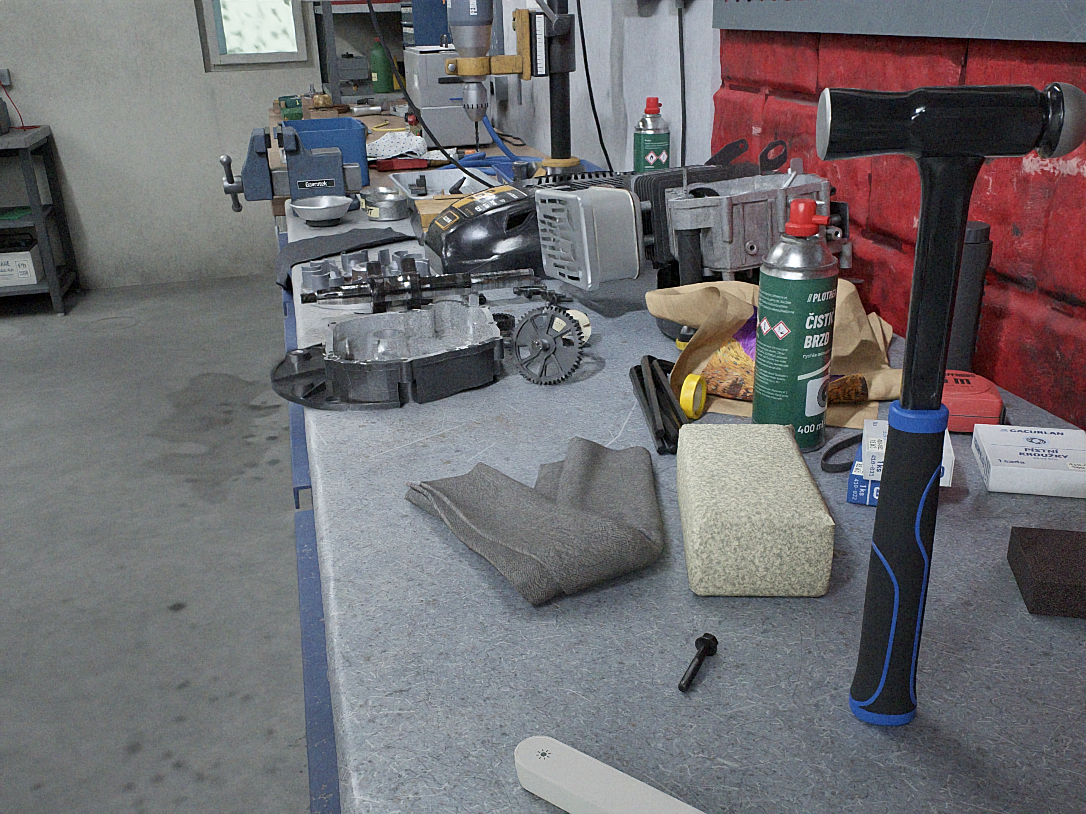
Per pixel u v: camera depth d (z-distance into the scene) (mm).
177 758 1819
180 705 1958
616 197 1150
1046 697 549
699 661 575
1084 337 898
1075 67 865
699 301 946
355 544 728
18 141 4169
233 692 1991
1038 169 930
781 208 1019
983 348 1032
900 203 1142
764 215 1018
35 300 4801
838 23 1173
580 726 538
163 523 2661
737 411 935
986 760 506
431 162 2388
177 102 4767
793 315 803
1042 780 492
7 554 2530
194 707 1951
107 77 4653
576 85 2295
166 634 2184
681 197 1046
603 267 1158
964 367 943
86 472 2972
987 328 1021
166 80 4720
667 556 700
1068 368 918
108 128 4732
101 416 3385
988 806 478
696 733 530
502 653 600
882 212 1176
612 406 964
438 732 536
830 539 625
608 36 2036
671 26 1711
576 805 473
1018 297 990
